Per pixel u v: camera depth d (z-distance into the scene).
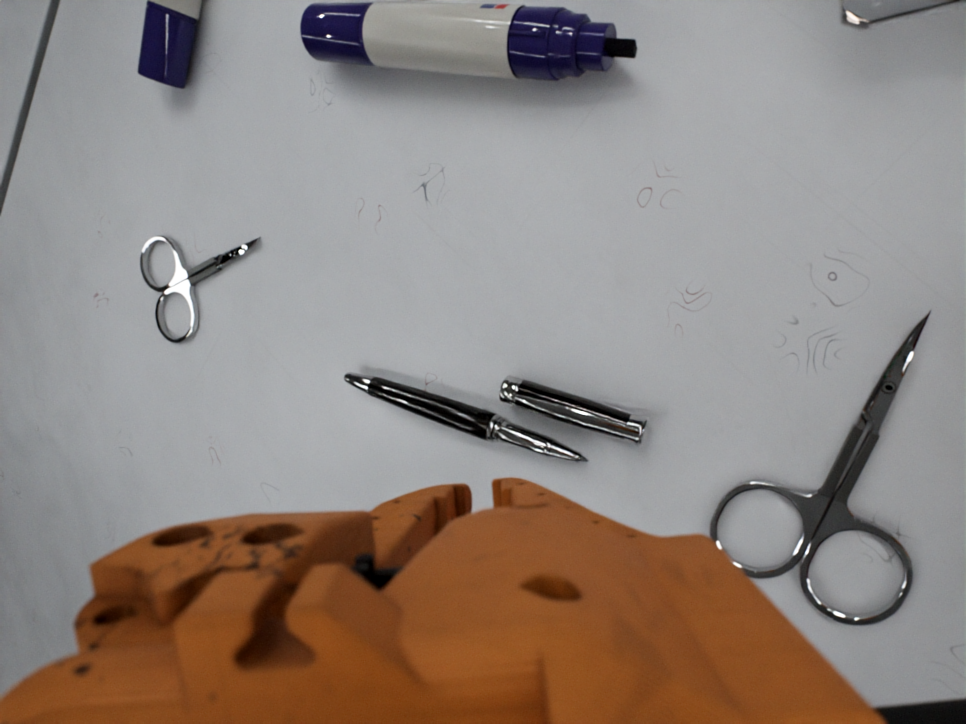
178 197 0.328
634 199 0.212
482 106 0.234
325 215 0.280
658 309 0.214
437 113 0.244
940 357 0.177
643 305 0.216
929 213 0.173
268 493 0.329
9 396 0.458
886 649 0.195
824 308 0.189
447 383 0.262
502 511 0.062
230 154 0.304
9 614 0.520
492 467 0.257
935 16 0.165
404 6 0.220
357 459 0.294
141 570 0.053
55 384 0.422
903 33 0.169
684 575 0.060
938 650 0.188
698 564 0.062
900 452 0.185
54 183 0.385
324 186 0.278
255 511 0.337
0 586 0.520
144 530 0.395
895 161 0.175
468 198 0.243
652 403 0.220
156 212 0.339
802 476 0.199
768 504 0.206
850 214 0.182
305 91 0.275
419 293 0.262
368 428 0.288
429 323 0.262
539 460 0.246
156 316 0.348
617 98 0.210
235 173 0.305
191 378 0.347
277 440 0.319
